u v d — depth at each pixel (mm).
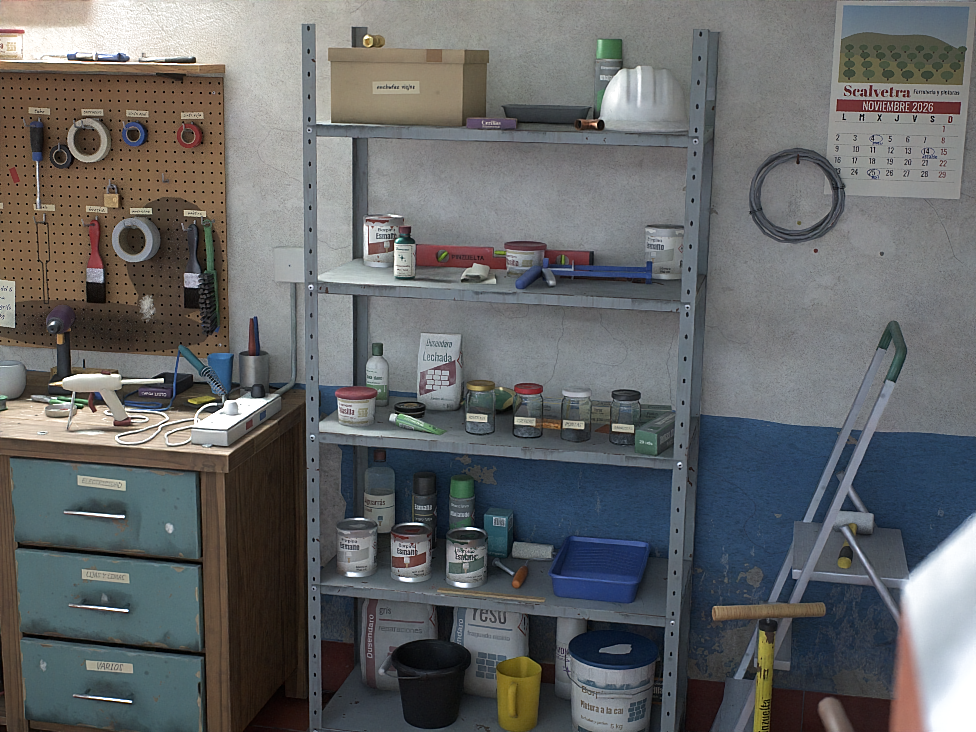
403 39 3598
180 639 3384
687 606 3738
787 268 3516
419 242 3700
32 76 3805
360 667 3942
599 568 3556
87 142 3811
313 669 3560
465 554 3477
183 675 3402
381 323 3768
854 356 3526
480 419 3400
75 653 3453
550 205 3608
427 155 3648
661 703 3749
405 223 3697
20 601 3455
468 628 3742
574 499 3757
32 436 3344
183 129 3716
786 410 3590
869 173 3418
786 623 3179
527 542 3810
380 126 3238
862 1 3340
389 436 3396
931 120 3363
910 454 3548
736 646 3748
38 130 3800
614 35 3487
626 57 3492
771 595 3566
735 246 3532
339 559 3564
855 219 3457
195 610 3359
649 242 3469
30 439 3325
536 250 3419
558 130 3172
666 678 3368
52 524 3392
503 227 3645
